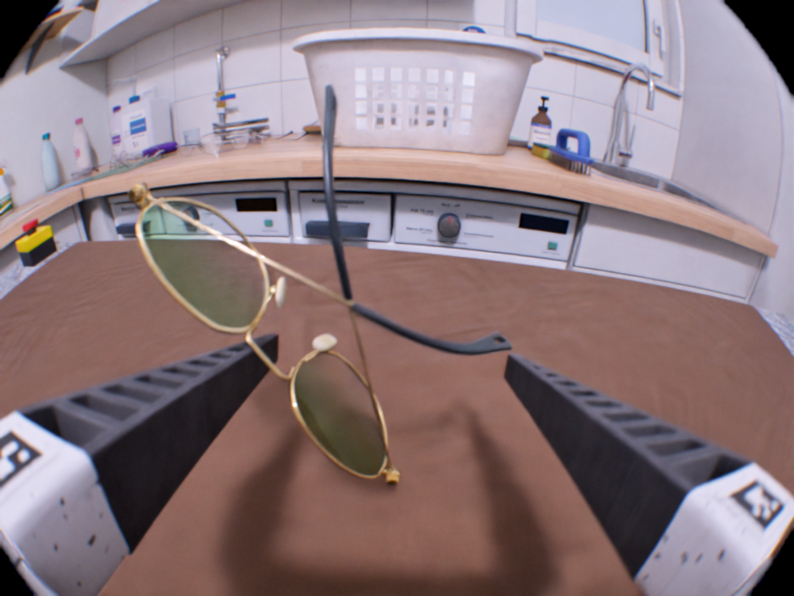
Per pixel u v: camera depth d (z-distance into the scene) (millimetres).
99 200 691
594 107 887
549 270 358
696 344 245
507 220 632
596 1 705
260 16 845
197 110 1061
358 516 138
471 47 486
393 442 174
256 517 132
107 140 1117
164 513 124
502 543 125
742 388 189
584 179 506
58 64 609
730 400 181
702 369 215
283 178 671
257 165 572
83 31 624
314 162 559
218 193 686
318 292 303
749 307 314
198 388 66
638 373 216
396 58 517
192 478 144
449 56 504
